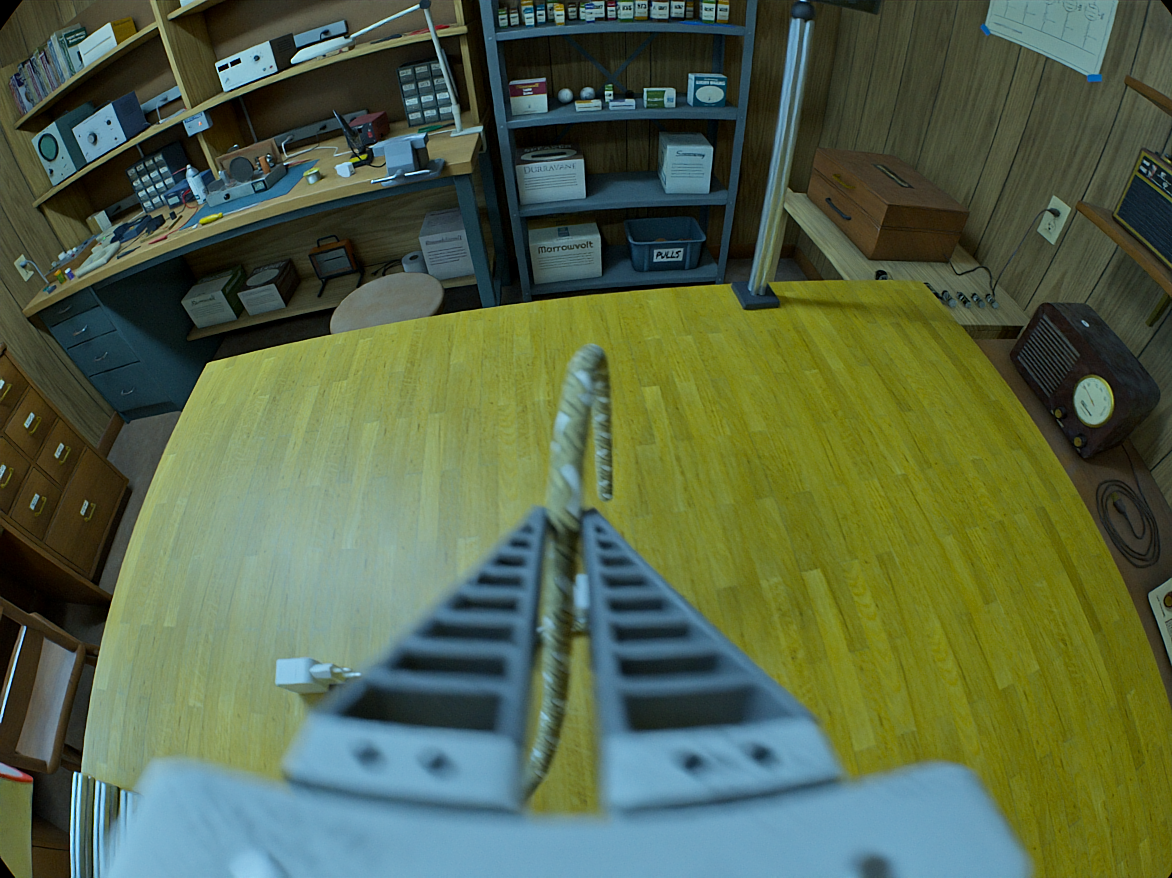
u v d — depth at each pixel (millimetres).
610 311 695
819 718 355
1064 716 305
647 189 1828
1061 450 679
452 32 1180
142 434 1826
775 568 445
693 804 57
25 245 1144
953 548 439
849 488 495
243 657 397
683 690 80
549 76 1609
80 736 947
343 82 1467
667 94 1468
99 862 215
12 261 1084
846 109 1591
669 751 65
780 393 584
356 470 538
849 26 1363
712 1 1191
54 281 1273
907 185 1039
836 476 505
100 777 287
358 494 517
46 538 1080
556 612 171
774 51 1540
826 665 383
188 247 1291
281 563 464
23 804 149
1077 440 652
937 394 575
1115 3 360
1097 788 246
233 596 438
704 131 1839
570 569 167
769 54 1552
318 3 1186
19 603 1061
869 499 484
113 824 255
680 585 441
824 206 1234
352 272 2068
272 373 658
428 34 1172
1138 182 448
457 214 1893
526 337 666
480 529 486
